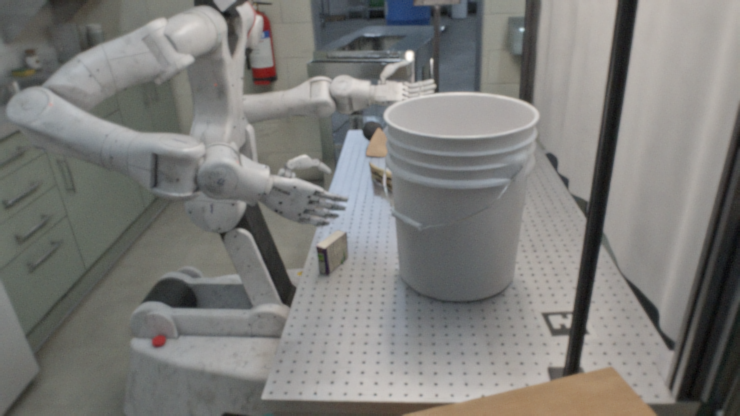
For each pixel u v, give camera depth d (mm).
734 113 754
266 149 3450
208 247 2789
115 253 2706
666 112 950
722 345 770
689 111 886
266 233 1537
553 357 929
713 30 811
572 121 1550
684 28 879
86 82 969
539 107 1983
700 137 861
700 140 861
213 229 1404
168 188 881
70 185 2247
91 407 1814
